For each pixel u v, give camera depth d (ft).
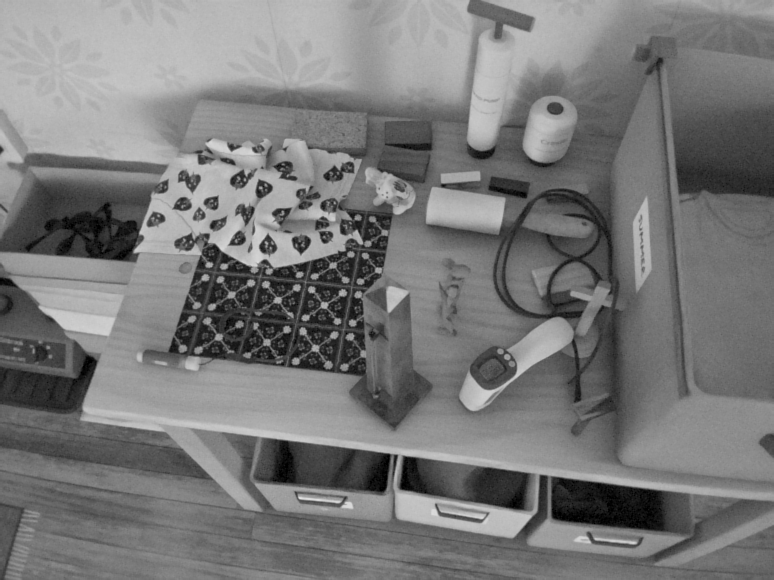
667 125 2.370
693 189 3.135
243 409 2.674
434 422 2.629
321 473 4.554
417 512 4.503
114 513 4.909
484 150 3.218
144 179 4.171
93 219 4.329
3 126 3.936
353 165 3.263
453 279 2.481
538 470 2.549
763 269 2.703
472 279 2.944
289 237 2.997
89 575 4.693
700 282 2.674
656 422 2.146
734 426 2.025
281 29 3.135
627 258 2.694
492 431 2.608
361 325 2.842
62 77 3.612
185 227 3.104
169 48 3.333
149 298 2.933
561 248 3.014
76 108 3.825
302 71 3.344
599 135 3.334
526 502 4.344
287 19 3.080
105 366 2.779
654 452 2.332
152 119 3.822
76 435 5.205
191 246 3.052
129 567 4.721
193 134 3.395
